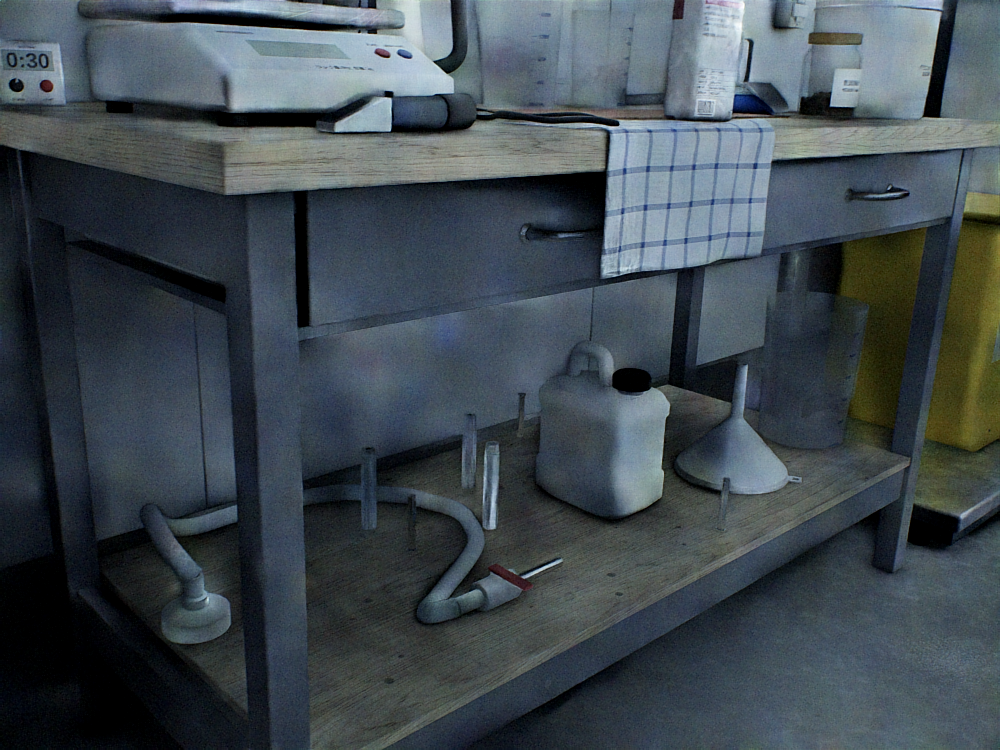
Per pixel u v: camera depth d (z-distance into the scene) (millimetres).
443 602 1242
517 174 890
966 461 2266
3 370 1320
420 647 1198
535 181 988
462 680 1136
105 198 1009
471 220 941
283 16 933
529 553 1443
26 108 1057
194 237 875
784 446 1904
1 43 1086
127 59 950
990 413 2489
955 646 1697
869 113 1641
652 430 1551
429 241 911
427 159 814
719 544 1491
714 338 2513
